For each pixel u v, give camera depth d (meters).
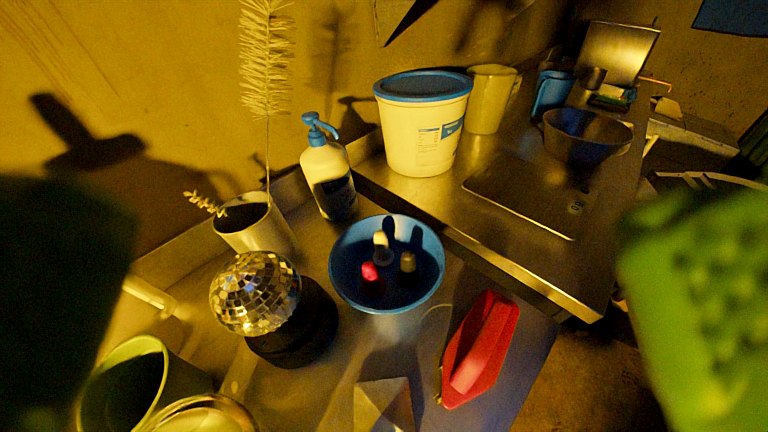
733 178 0.661
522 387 0.259
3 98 0.172
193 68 0.295
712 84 1.159
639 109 0.751
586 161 0.501
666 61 1.297
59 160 0.232
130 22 0.224
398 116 0.440
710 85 1.171
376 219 0.404
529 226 0.411
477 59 0.793
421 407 0.257
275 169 0.467
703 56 1.124
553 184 0.461
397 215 0.399
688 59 1.196
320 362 0.302
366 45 0.468
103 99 0.241
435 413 0.251
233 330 0.212
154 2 0.230
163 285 0.395
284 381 0.288
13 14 0.154
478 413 0.247
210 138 0.355
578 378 0.898
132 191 0.310
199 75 0.304
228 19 0.293
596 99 0.782
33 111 0.195
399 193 0.510
